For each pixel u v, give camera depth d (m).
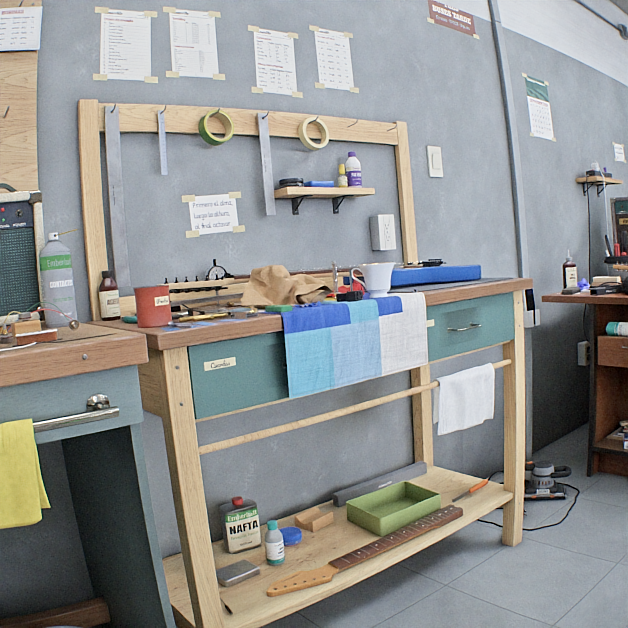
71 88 1.403
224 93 1.672
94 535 1.287
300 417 1.876
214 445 1.197
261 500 1.799
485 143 2.400
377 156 2.033
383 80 2.043
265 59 1.748
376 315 1.371
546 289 2.708
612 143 3.185
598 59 3.130
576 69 2.932
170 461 1.154
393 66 2.072
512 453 1.823
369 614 1.567
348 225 1.965
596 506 2.029
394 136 2.047
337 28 1.912
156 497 1.592
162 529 1.603
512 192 2.522
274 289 1.382
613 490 2.136
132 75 1.501
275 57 1.769
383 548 1.531
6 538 1.334
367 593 1.684
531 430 2.634
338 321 1.304
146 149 1.541
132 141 1.516
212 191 1.666
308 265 1.874
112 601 1.284
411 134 2.132
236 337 1.165
